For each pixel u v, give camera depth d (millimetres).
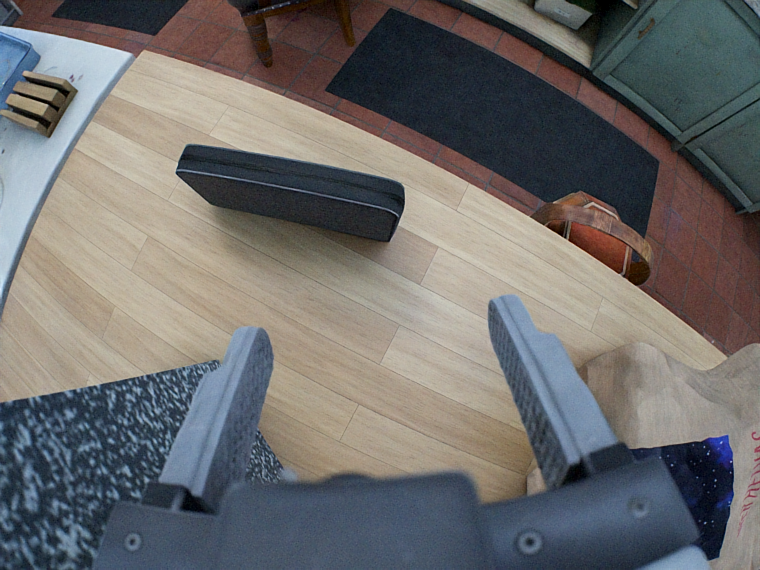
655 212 1311
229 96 359
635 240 735
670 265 1289
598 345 355
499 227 361
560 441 75
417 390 338
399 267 350
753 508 151
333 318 340
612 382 250
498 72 1321
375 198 251
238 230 343
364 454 327
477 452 335
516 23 1240
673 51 900
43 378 306
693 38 790
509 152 1276
